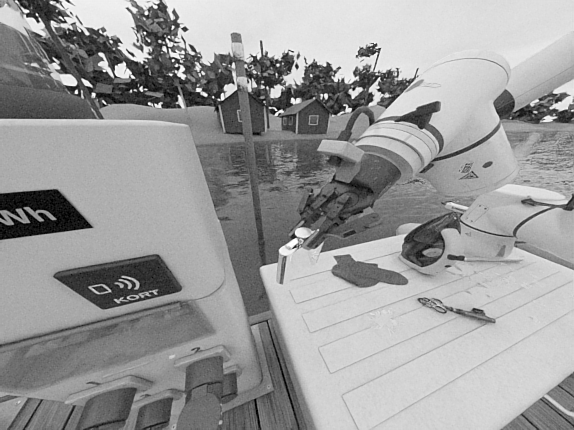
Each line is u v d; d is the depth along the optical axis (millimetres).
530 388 320
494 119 209
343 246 2083
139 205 121
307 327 420
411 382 327
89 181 104
